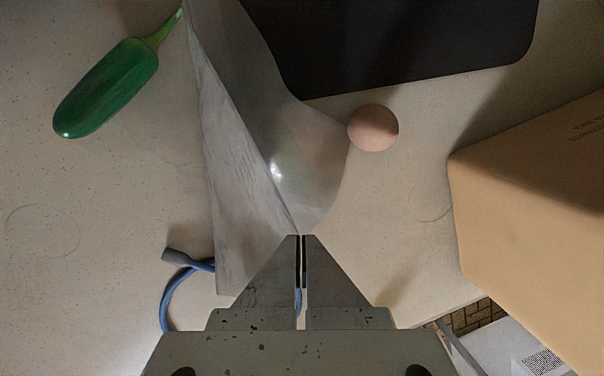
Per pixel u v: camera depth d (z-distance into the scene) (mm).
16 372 297
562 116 292
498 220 270
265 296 106
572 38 289
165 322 306
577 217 189
